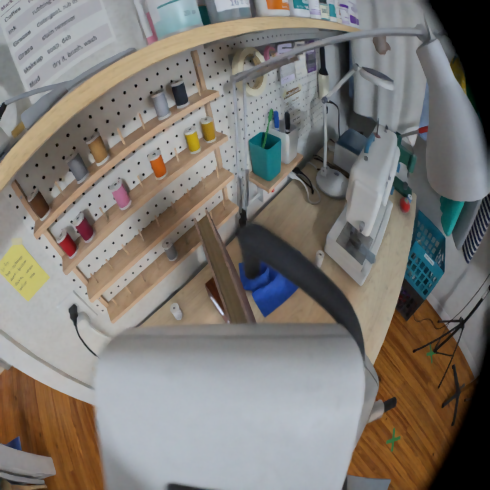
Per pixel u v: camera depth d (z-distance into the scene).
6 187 0.264
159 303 0.684
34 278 0.391
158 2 0.158
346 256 0.471
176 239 0.570
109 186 0.399
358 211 0.373
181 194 0.513
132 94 0.337
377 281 0.435
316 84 0.619
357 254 0.443
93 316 0.539
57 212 0.304
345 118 0.974
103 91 0.156
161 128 0.348
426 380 0.462
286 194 0.759
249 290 0.598
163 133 0.412
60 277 0.436
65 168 0.328
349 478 0.242
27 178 0.287
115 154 0.330
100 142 0.310
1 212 0.288
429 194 0.571
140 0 0.217
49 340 0.484
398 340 0.792
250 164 0.605
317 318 0.474
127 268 0.446
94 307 0.535
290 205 0.722
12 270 0.346
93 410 1.307
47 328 0.465
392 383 0.674
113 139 0.359
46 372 0.501
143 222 0.486
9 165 0.130
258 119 0.539
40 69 0.227
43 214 0.297
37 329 0.445
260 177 0.590
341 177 0.680
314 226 0.635
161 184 0.403
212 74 0.401
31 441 1.160
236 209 0.568
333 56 0.634
